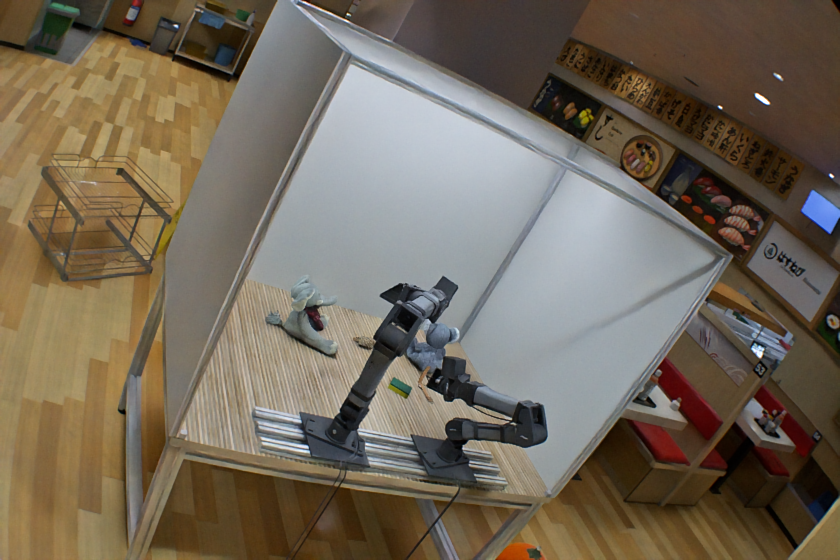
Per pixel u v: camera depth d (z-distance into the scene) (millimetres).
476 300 2971
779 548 4551
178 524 2314
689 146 7229
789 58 2792
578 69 9396
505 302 2842
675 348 4587
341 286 2723
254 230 1421
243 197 1591
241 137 1823
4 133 4162
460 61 2824
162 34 8149
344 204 2534
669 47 5151
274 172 1417
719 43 3707
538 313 2642
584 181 2613
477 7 2710
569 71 9607
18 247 3193
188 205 2262
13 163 3890
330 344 2375
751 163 6356
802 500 4814
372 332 2714
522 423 1893
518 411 1912
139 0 7934
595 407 2245
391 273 2762
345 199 2524
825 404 4934
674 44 4852
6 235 3212
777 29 2477
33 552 1790
